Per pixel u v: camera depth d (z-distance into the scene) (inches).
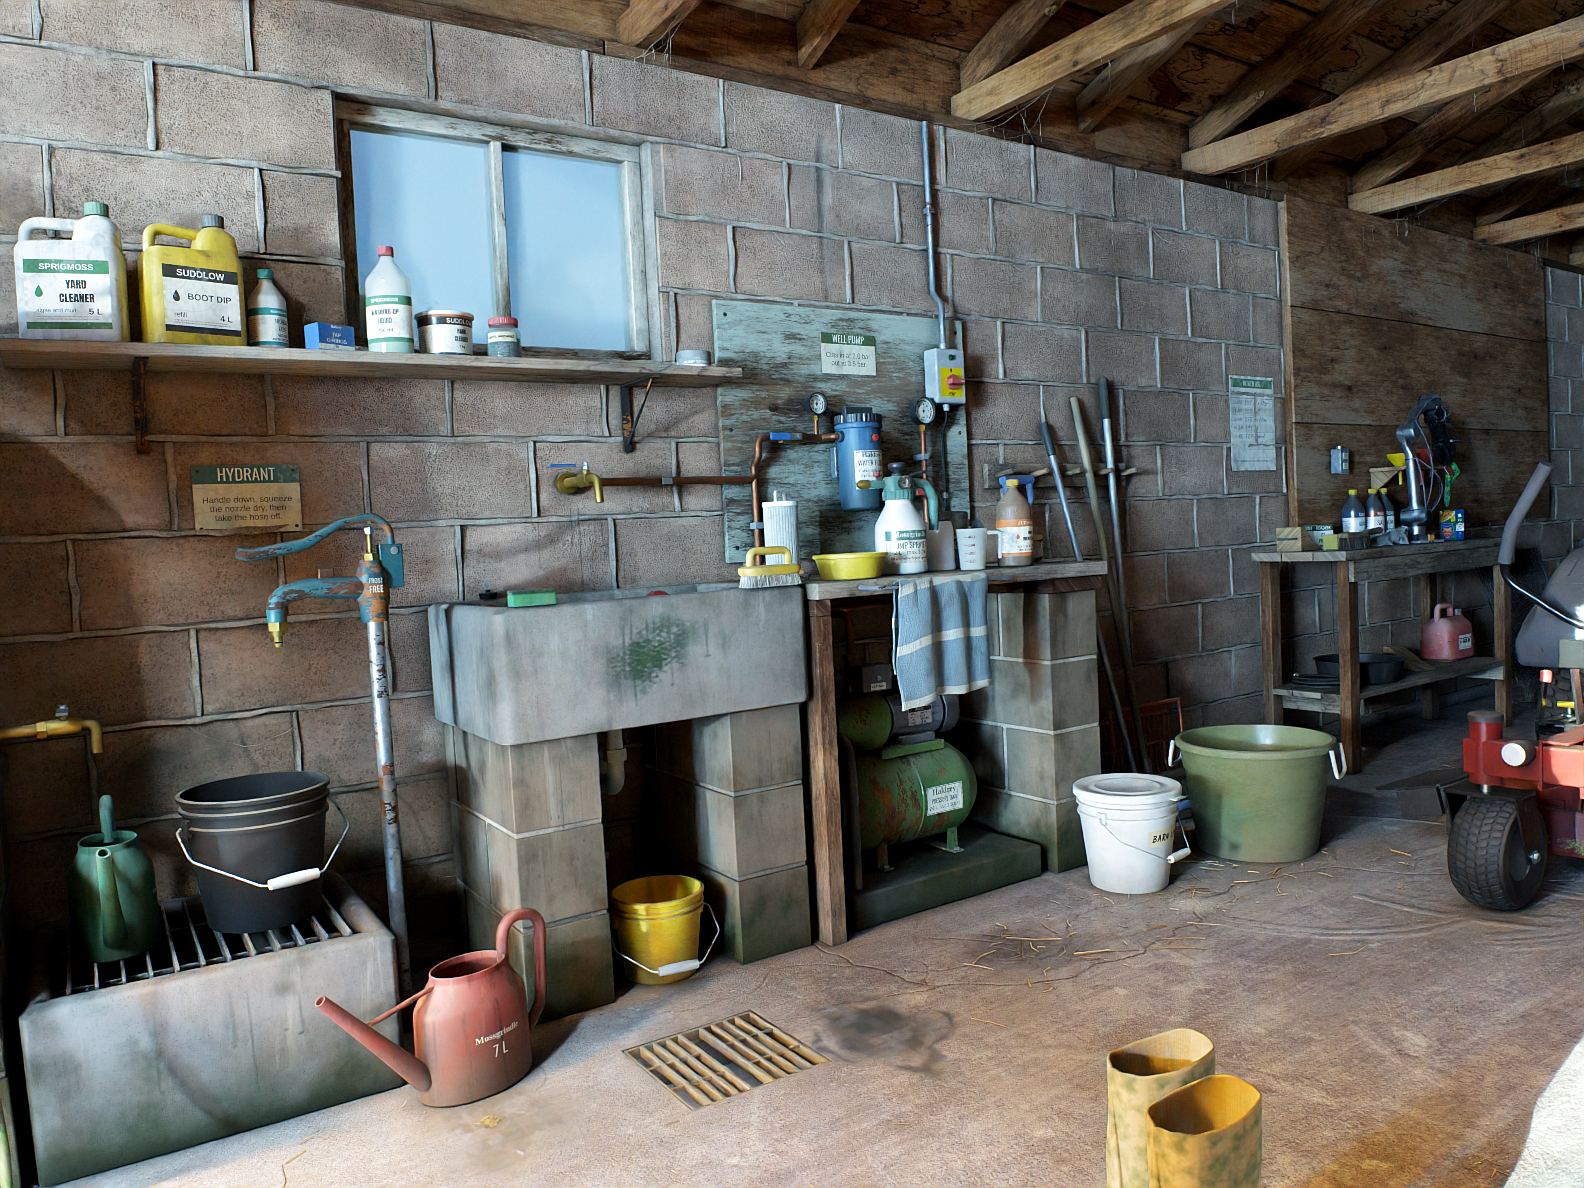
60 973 82.28
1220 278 170.10
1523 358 224.22
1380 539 174.72
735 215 122.42
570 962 92.12
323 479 99.18
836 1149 69.81
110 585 90.00
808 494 127.40
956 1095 75.82
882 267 133.89
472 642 92.14
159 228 86.55
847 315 130.07
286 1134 74.38
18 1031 77.18
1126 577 159.27
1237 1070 76.85
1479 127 194.28
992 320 143.99
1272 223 178.11
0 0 84.65
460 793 101.53
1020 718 126.50
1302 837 122.65
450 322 98.88
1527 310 225.08
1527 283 225.01
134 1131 70.98
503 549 108.51
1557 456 238.79
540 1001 85.96
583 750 92.60
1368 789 152.31
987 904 114.57
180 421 92.69
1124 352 158.44
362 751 101.42
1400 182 189.89
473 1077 77.83
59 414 87.48
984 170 142.88
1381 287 192.85
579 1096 78.28
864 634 133.29
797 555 118.18
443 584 105.32
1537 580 223.73
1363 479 190.21
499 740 88.18
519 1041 81.08
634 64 115.30
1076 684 124.36
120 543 90.35
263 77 95.45
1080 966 97.02
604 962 93.82
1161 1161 45.03
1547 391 235.60
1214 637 171.02
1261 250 176.51
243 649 95.74
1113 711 148.82
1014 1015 87.94
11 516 86.05
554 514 111.44
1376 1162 64.58
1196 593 168.28
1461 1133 66.91
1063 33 144.82
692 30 123.77
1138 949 99.85
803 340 126.69
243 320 90.06
